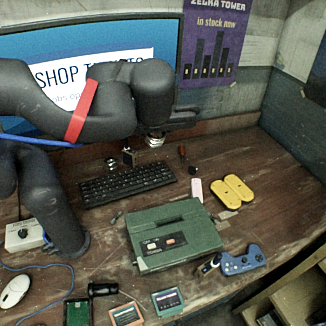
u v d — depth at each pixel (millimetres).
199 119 1040
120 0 579
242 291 1203
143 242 601
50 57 463
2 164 371
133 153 858
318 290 756
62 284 546
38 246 618
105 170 888
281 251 646
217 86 948
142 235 618
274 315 898
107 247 645
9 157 403
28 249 612
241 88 1009
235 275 592
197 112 494
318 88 788
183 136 1039
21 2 482
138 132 528
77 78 526
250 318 979
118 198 771
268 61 956
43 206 431
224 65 881
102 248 641
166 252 582
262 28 820
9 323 456
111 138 339
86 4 551
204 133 1081
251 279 581
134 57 549
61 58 476
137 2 601
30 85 254
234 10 723
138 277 582
